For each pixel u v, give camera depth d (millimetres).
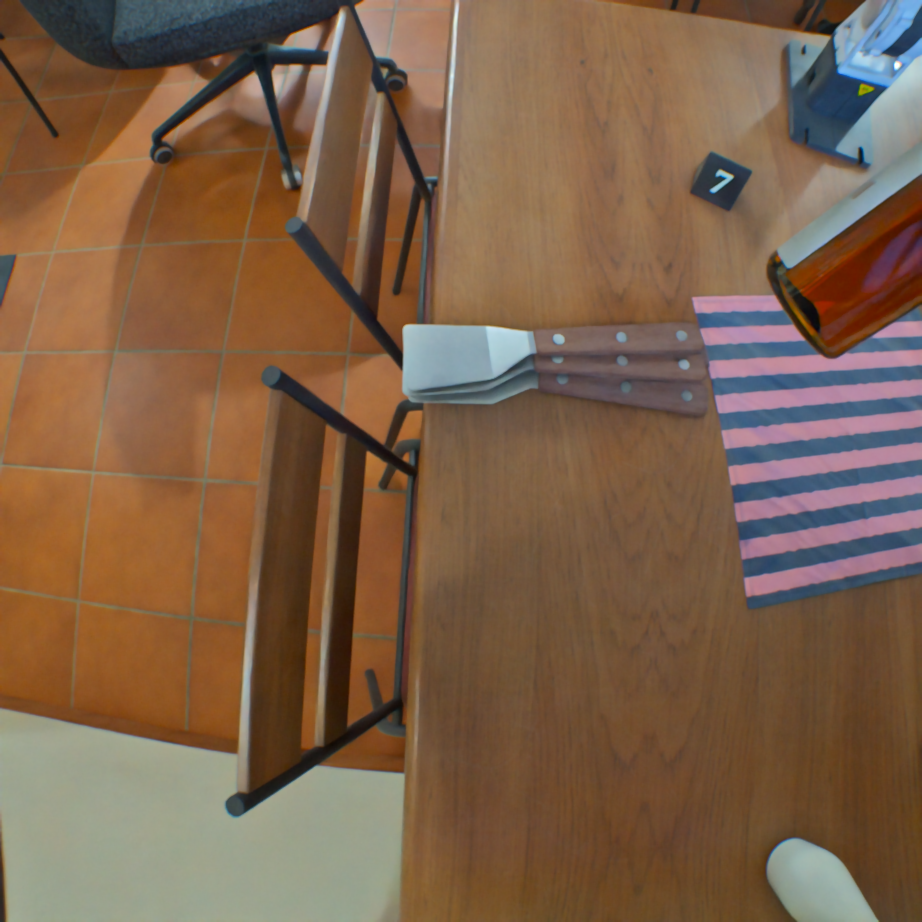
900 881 447
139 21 942
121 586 1241
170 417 1334
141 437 1323
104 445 1319
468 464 545
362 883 636
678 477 542
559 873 457
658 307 583
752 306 583
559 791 476
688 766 479
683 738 485
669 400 551
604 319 579
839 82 590
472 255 595
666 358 545
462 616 513
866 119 644
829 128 638
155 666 1200
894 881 447
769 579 517
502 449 548
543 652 506
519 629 511
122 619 1223
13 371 1367
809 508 533
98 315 1401
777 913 442
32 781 777
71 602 1230
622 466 544
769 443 548
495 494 539
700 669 500
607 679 499
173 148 1528
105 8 949
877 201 250
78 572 1247
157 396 1347
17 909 497
